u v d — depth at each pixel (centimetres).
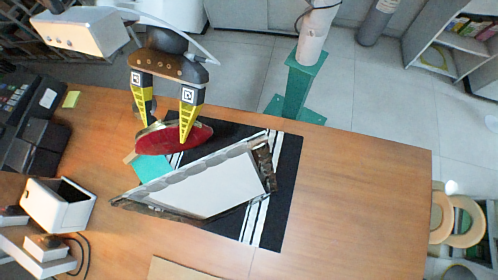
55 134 52.8
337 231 40.9
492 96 119.8
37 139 47.6
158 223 46.2
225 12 160.0
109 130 57.2
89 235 47.0
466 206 35.7
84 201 46.0
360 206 41.9
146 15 13.5
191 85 21.4
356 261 38.2
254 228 42.9
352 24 165.7
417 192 40.8
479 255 88.4
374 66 153.3
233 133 51.1
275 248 41.0
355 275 37.3
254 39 177.6
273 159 47.6
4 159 48.1
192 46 184.7
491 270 72.5
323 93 150.5
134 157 48.1
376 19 132.1
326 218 42.1
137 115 57.1
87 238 46.8
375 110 140.6
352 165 45.1
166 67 20.4
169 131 25.6
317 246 40.4
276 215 43.3
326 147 47.3
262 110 152.0
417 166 42.7
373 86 147.4
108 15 9.3
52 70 213.4
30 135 48.7
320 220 42.1
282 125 50.6
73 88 66.7
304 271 39.1
